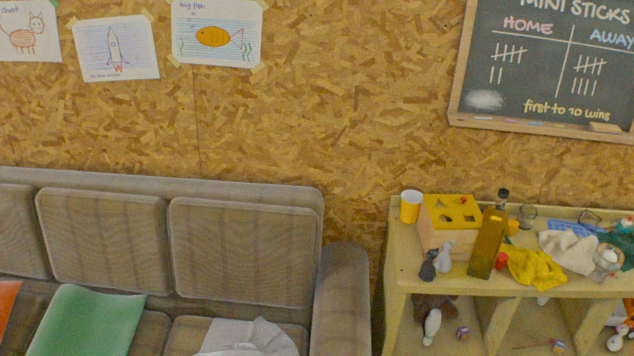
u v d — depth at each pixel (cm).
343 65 150.4
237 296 174.1
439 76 150.6
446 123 159.9
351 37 145.0
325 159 170.2
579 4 132.7
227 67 152.3
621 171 166.1
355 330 152.2
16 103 161.9
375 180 174.2
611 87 147.1
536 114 155.0
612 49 139.7
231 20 143.3
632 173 166.3
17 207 160.3
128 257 168.3
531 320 182.4
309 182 176.0
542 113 154.6
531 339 174.7
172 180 173.0
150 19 143.5
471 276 148.6
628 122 153.9
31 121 166.1
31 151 173.8
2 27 144.8
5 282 169.3
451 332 177.4
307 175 174.4
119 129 166.8
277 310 184.8
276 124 163.3
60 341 150.4
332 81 153.6
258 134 165.8
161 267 169.1
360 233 188.3
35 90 158.7
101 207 158.7
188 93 158.0
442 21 140.4
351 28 143.4
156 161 173.9
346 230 187.8
